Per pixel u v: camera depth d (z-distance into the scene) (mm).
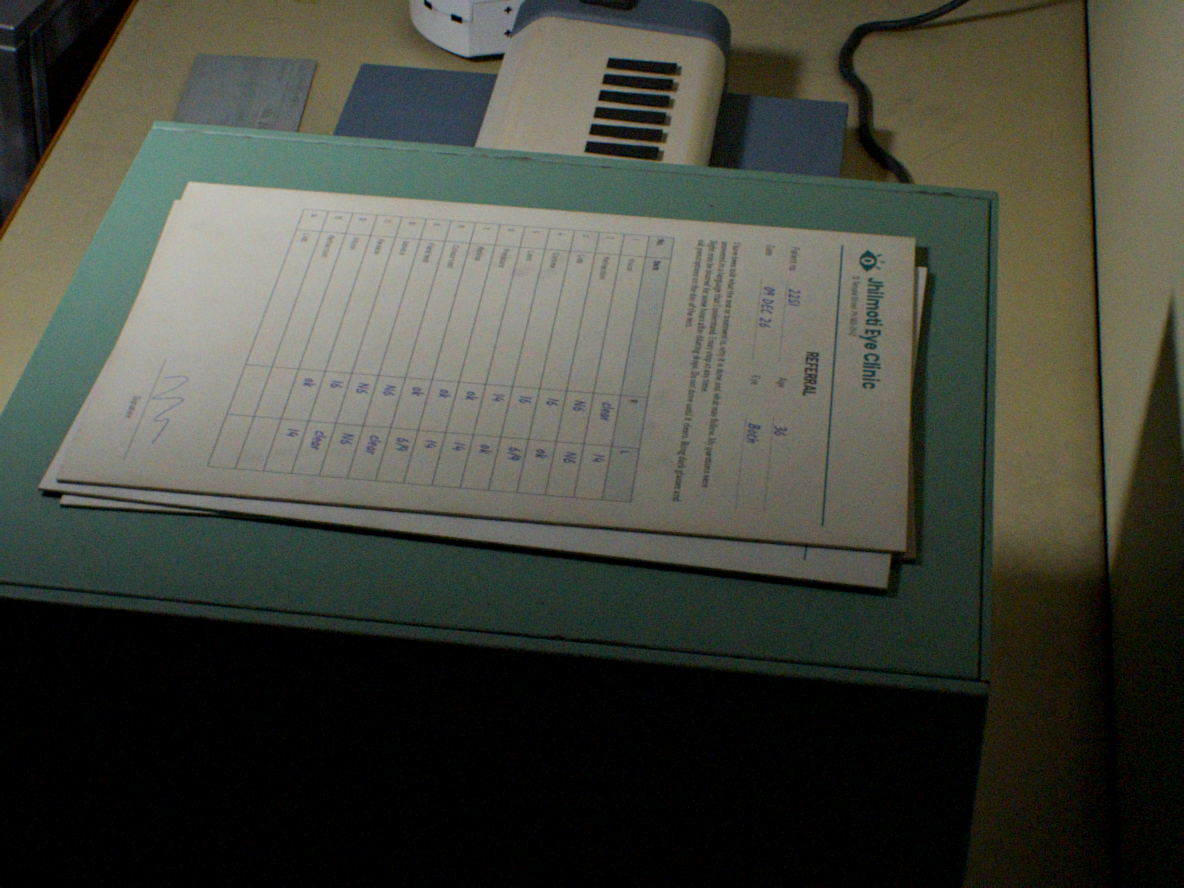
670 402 1048
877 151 1718
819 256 1135
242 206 1156
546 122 1589
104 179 1679
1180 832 1035
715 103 1646
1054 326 1571
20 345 1532
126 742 982
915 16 1852
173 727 975
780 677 929
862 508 997
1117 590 1346
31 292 1575
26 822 1010
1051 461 1466
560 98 1613
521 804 975
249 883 1013
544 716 951
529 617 950
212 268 1117
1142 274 1368
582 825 977
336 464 1011
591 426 1034
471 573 969
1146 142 1408
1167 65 1340
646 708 943
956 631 949
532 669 940
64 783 997
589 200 1176
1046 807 1250
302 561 972
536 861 989
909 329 1093
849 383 1061
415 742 965
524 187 1183
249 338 1077
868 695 928
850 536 984
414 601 956
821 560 975
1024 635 1349
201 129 1217
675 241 1142
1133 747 1215
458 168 1195
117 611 949
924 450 1035
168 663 959
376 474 1007
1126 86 1551
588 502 996
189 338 1076
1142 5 1499
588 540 981
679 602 959
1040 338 1561
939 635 947
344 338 1078
